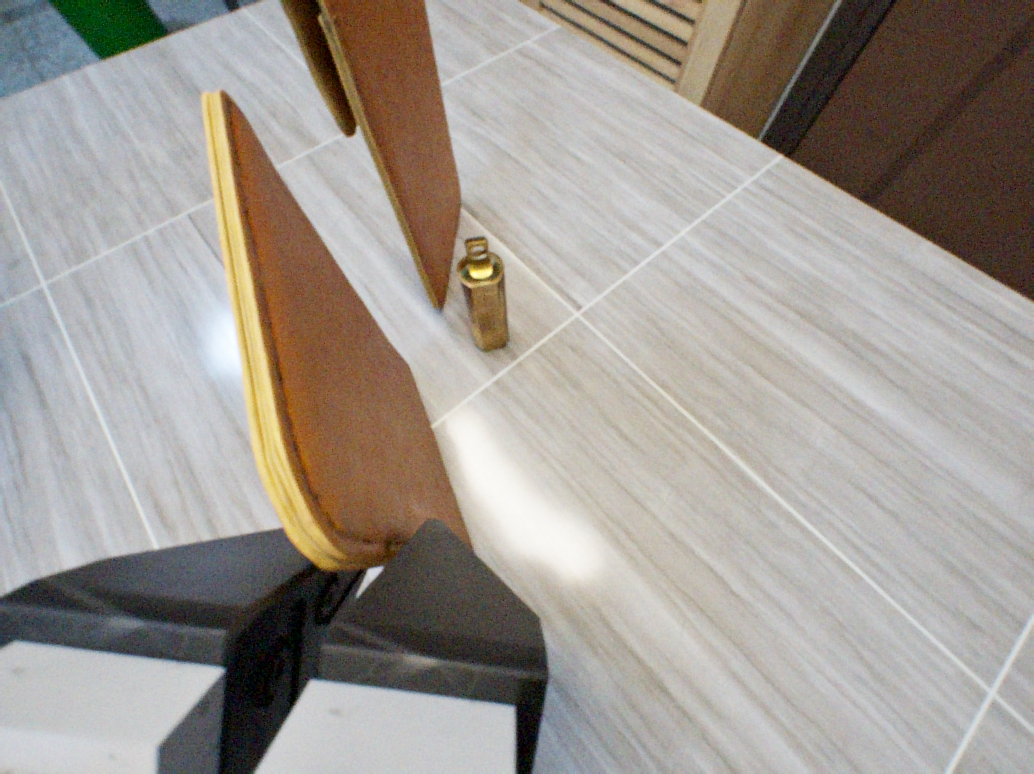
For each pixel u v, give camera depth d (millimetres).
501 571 204
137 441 236
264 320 63
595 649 190
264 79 386
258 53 405
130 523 216
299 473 54
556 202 312
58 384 252
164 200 319
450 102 367
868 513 214
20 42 1723
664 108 359
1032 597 196
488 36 412
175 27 1757
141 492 223
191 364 257
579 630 193
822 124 789
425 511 123
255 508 219
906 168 730
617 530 212
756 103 746
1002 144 624
